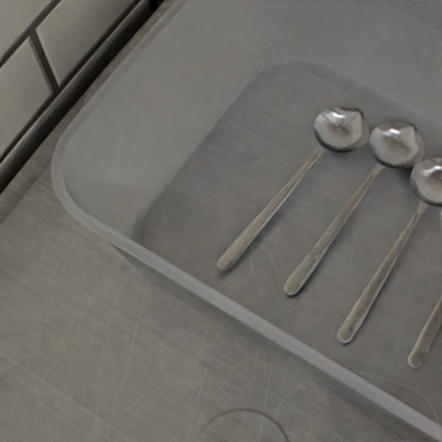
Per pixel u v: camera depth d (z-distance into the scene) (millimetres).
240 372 747
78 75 859
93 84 823
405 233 763
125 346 754
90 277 771
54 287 769
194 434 733
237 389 743
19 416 738
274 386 744
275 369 748
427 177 786
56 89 841
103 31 853
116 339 756
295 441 731
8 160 836
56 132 809
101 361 751
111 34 867
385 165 784
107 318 761
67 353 753
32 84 805
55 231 783
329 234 768
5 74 765
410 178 777
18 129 824
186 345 754
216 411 738
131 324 759
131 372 748
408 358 743
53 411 739
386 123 792
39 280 771
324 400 740
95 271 773
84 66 859
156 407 740
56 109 858
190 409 739
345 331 749
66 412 739
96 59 869
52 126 867
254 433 733
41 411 739
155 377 747
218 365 749
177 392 743
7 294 768
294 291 759
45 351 753
